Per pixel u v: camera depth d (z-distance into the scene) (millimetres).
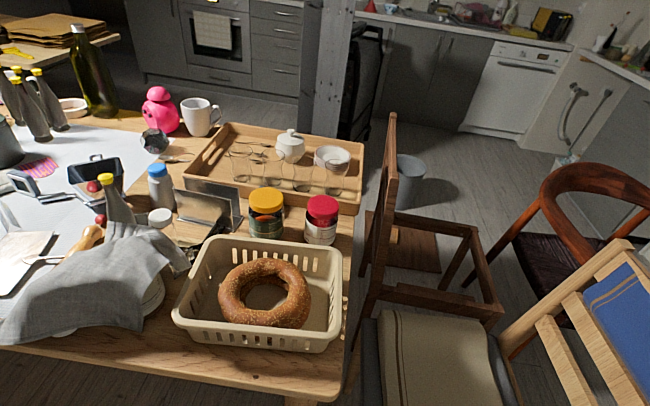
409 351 843
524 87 2790
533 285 1167
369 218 1970
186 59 2937
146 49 2918
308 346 551
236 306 530
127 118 1080
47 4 3190
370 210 2060
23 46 1439
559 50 2637
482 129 3134
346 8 1619
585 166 1251
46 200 730
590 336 692
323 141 1058
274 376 509
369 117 2659
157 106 966
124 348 514
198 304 589
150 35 2841
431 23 2542
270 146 1044
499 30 2666
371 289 1068
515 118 2961
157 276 536
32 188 726
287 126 2820
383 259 974
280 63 2878
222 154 972
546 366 1385
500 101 2882
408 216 1371
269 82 2988
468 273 1745
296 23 2666
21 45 1445
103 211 737
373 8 2563
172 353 517
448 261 1796
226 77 3001
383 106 3018
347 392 1187
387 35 2648
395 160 883
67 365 1157
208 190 739
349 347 1340
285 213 811
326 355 546
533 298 1667
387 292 1066
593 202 2169
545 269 1205
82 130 988
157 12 2722
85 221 707
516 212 2246
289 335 482
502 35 2543
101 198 717
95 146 931
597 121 2854
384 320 872
